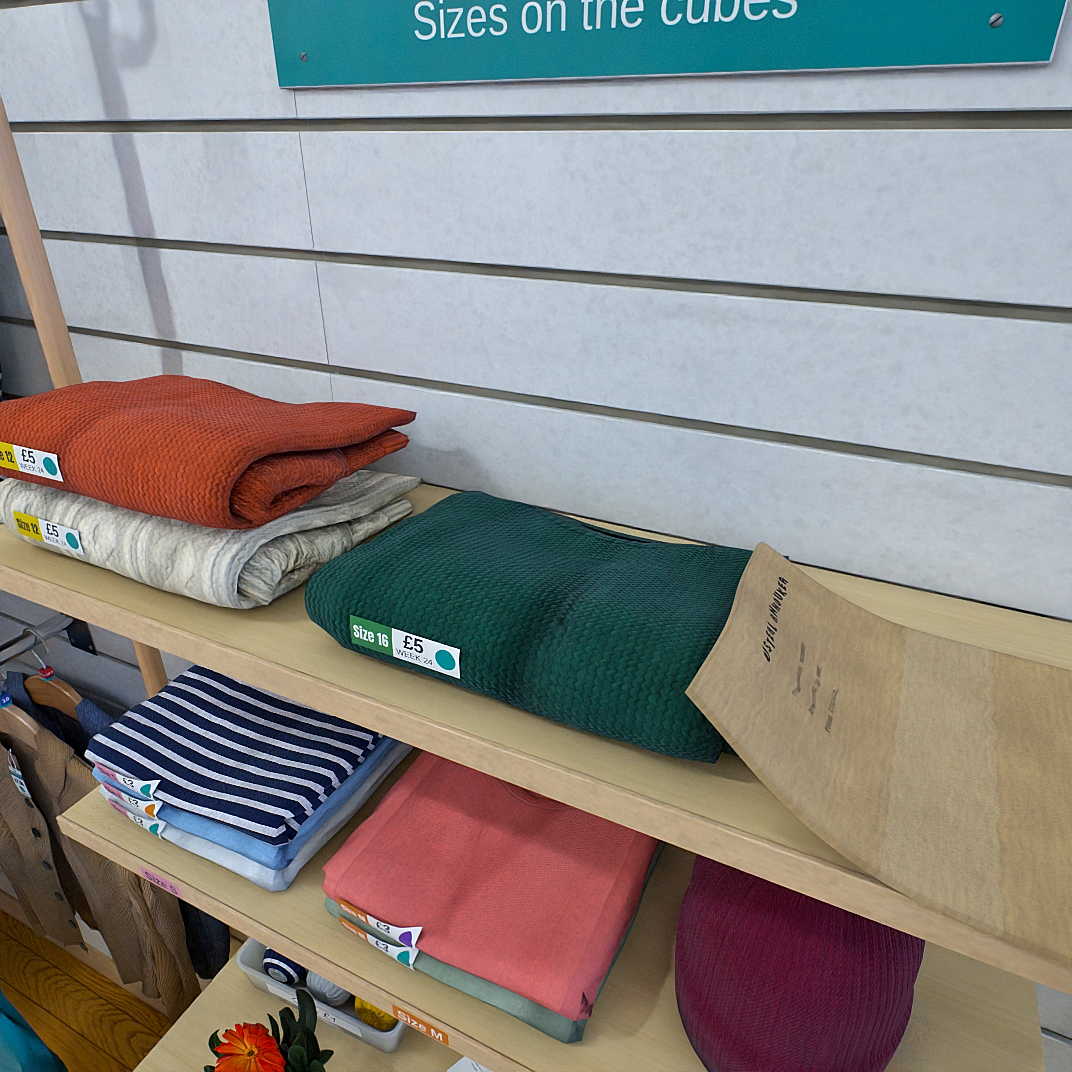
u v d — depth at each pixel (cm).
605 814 37.3
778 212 47.1
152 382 65.1
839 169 44.7
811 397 50.9
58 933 130.3
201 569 47.5
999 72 39.7
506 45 49.4
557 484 63.0
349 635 43.5
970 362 45.9
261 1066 73.7
